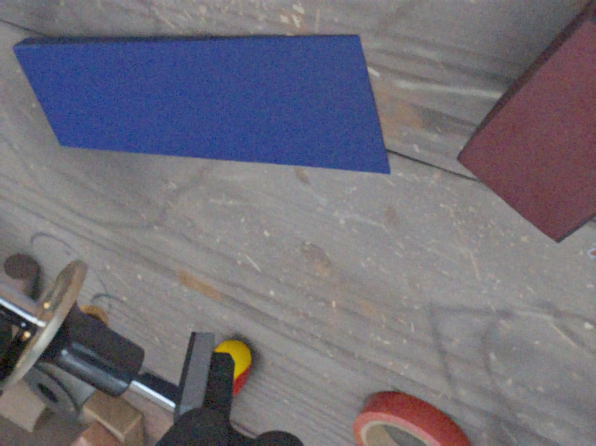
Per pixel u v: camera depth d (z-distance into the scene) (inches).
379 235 15.92
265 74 14.69
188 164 18.25
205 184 18.36
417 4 12.07
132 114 17.58
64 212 23.52
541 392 16.04
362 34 13.03
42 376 25.62
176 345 24.79
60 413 27.06
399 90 13.31
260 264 19.12
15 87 20.63
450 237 14.79
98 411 30.12
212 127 16.42
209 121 16.35
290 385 22.07
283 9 13.68
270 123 15.44
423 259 15.60
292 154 15.66
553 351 15.09
